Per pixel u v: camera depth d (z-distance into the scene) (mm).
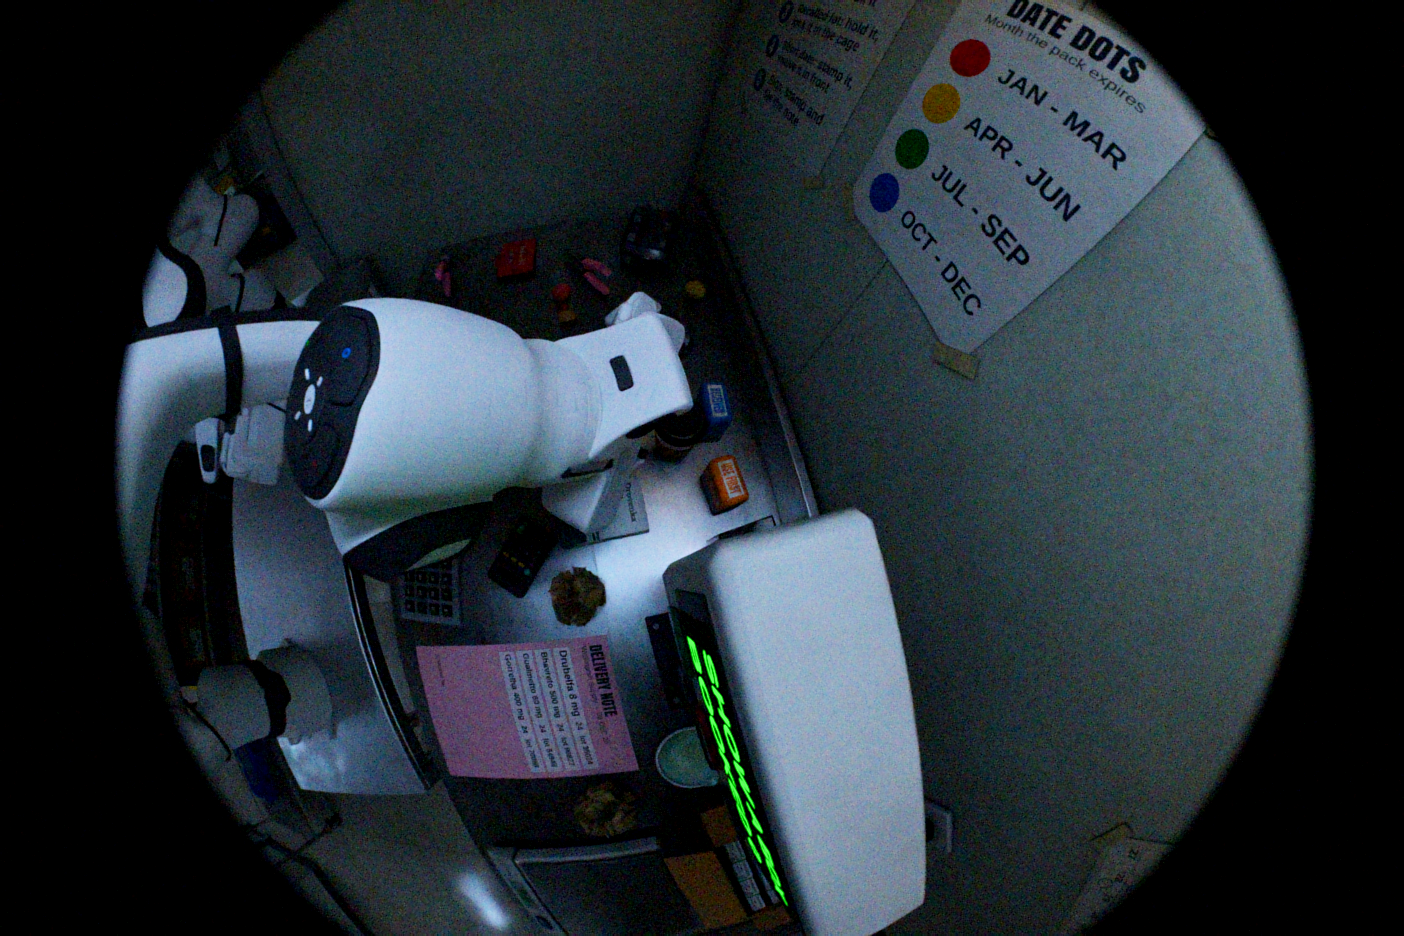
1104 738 97
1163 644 77
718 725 153
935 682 281
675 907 254
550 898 220
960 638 254
